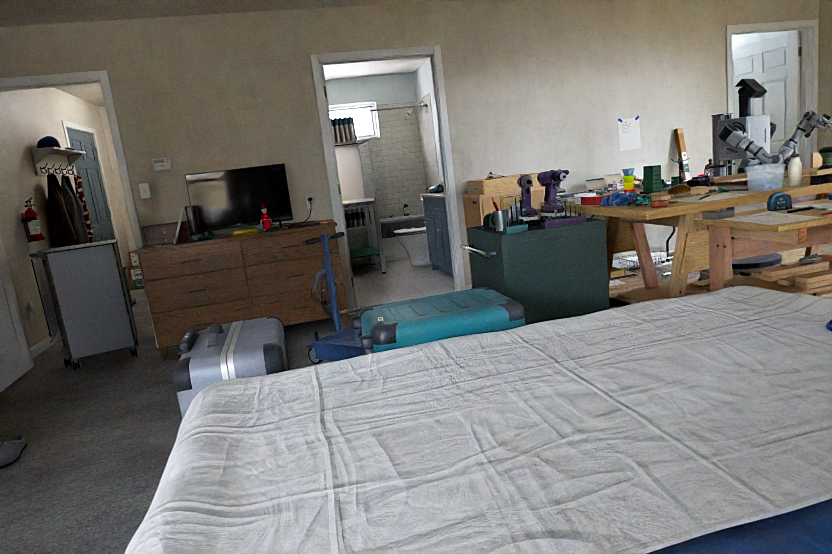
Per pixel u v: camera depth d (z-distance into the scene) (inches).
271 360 59.75
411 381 49.67
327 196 177.66
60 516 83.46
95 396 134.76
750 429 34.82
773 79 227.52
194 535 29.85
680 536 26.18
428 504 31.06
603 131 196.44
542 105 189.65
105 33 156.17
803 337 48.90
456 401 44.17
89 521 81.24
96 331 159.33
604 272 99.24
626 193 104.80
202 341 66.10
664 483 30.32
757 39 237.92
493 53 182.89
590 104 193.68
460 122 183.95
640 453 33.59
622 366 47.05
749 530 26.96
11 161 184.78
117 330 161.66
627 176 117.01
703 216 90.16
